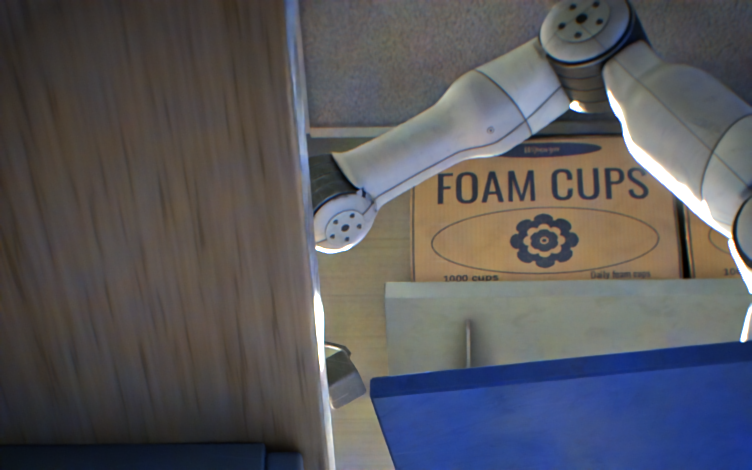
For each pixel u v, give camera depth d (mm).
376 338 3591
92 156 909
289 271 972
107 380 1044
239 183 923
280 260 966
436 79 3626
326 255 3688
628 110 1366
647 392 1020
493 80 1418
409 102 3674
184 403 1060
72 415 1070
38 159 912
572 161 3353
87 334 1014
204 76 869
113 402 1060
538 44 1423
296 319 1002
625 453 1063
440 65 3597
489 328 3243
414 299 3186
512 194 3324
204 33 848
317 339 1018
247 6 836
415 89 3647
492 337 3262
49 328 1010
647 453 1063
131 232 951
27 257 966
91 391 1052
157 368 1036
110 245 959
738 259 1266
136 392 1052
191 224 946
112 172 918
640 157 1370
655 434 1049
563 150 3367
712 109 1326
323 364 1064
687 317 3214
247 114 887
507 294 3181
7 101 882
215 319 1003
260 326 1007
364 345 3584
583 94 1424
